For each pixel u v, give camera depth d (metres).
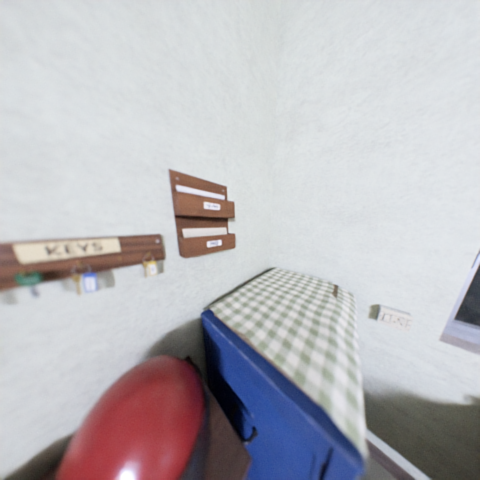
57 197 0.249
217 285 0.615
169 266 0.430
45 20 0.216
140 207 0.348
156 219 0.381
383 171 0.533
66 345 0.284
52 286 0.259
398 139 0.493
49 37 0.220
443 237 0.463
